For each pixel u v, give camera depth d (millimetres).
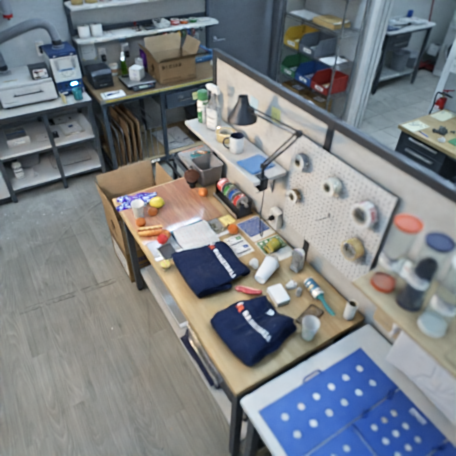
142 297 3178
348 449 1524
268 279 2154
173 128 4994
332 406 1642
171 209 2580
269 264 2129
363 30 4550
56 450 2334
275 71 5560
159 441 2380
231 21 4886
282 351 1831
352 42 4737
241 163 2153
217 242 2275
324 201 1909
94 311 3070
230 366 1772
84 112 4511
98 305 3113
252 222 2501
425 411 1637
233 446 2189
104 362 2755
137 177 3218
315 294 2027
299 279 2157
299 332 1909
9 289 3216
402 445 1534
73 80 3771
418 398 1677
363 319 1978
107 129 3993
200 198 2672
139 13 4198
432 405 1656
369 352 1835
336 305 2032
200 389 2623
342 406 1643
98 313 3057
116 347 2843
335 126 1711
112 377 2674
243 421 2279
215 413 2508
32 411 2499
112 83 4005
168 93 4433
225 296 2063
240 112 1973
